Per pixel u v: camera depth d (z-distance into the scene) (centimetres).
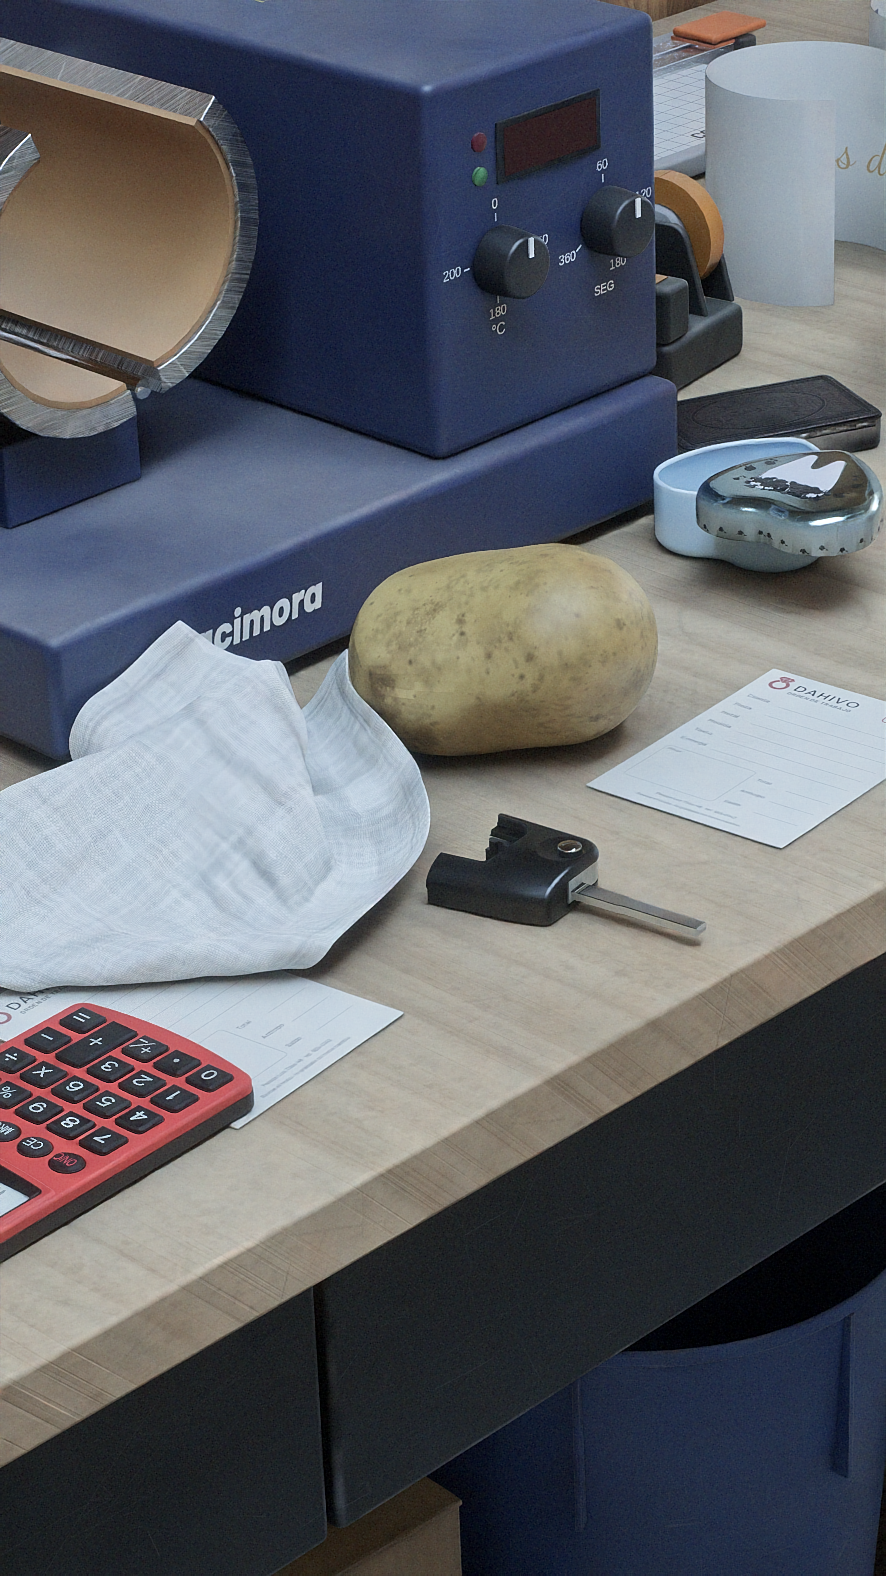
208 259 135.4
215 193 134.6
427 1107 108.6
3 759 128.8
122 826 119.2
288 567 131.5
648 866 120.7
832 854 121.0
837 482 136.5
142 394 134.7
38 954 115.1
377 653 125.3
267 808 119.6
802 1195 126.5
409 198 133.3
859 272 167.7
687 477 143.7
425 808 120.9
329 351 139.0
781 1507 164.5
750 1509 163.7
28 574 129.6
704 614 137.1
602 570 125.2
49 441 133.0
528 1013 113.0
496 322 136.8
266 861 118.6
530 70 134.2
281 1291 104.4
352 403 139.1
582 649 123.6
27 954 115.3
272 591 131.3
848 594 138.2
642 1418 160.2
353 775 125.7
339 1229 105.4
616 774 126.1
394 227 134.3
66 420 131.6
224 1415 109.0
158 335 135.1
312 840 119.3
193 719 121.4
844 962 118.9
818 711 129.8
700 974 114.7
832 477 136.8
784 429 148.2
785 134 161.1
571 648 123.5
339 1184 105.3
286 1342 110.0
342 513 133.3
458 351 135.8
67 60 136.8
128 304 136.9
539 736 126.0
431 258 133.7
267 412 141.9
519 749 128.2
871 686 131.5
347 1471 113.7
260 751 120.8
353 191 135.1
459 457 137.4
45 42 144.3
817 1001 123.9
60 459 133.6
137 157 136.8
